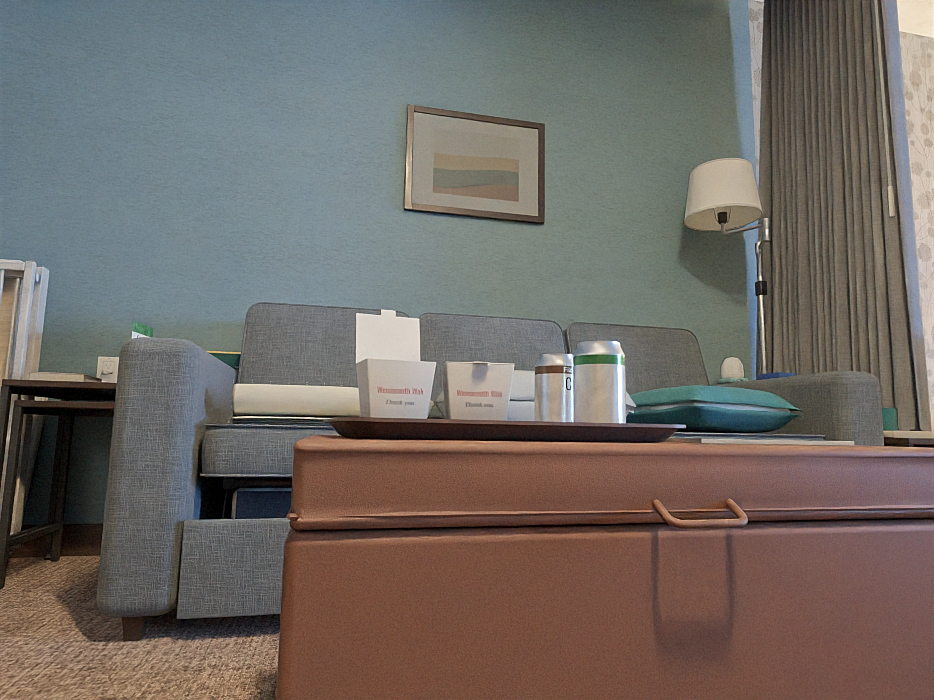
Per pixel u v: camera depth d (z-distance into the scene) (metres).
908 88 3.128
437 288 2.402
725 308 2.704
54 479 1.962
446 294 2.407
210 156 2.259
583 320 2.533
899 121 2.126
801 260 2.498
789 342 2.517
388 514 0.508
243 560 1.242
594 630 0.540
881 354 2.098
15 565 1.845
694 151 2.769
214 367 1.473
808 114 2.529
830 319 2.342
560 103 2.636
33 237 2.085
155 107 2.234
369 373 0.787
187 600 1.209
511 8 2.637
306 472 0.496
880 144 2.163
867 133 2.255
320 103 2.383
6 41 2.142
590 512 0.550
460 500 0.525
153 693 0.980
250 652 1.166
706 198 2.376
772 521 0.610
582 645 0.536
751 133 2.857
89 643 1.199
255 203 2.276
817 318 2.402
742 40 2.913
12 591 1.560
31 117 2.131
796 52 2.620
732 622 0.573
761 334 2.437
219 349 2.182
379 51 2.468
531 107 2.600
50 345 2.056
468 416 0.830
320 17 2.427
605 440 0.682
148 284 2.153
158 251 2.174
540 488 0.542
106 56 2.216
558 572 0.539
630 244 2.631
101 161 2.167
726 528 0.587
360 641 0.493
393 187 2.411
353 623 0.494
